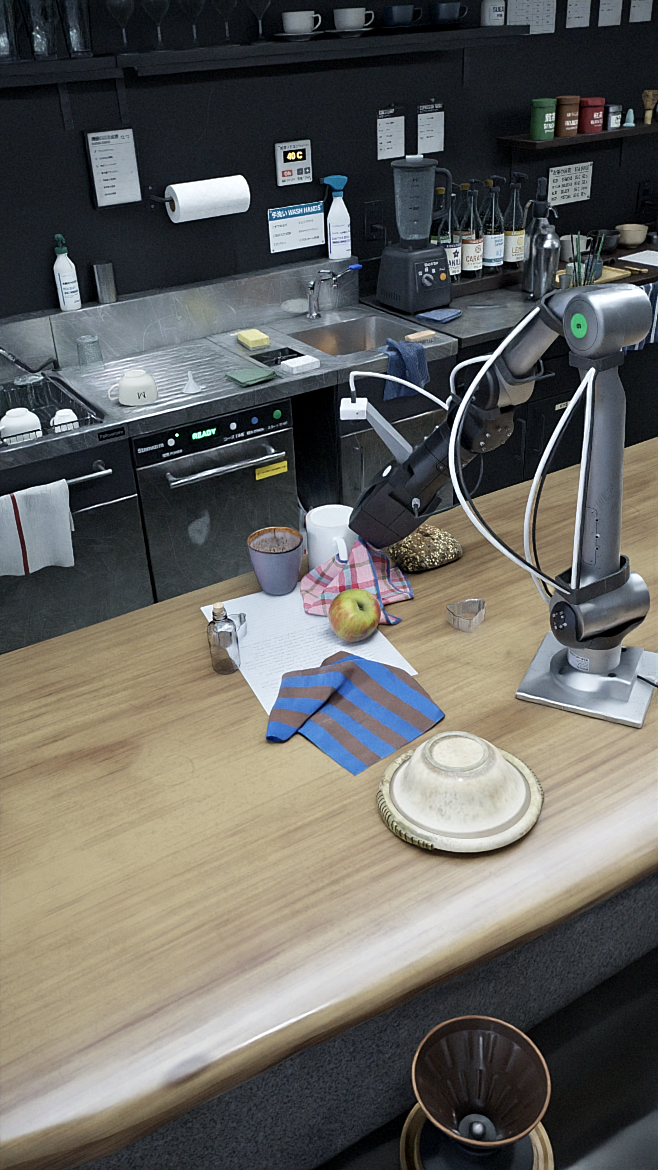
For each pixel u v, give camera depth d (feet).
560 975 3.709
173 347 9.698
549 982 3.685
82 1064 2.756
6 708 4.194
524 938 3.153
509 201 11.508
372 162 10.359
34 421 8.057
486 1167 3.032
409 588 4.876
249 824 3.532
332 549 4.863
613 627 3.943
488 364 3.616
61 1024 2.869
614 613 3.880
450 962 3.024
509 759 3.694
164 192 9.340
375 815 3.540
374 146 10.292
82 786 3.748
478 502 5.670
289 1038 2.826
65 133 8.661
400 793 3.527
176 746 3.925
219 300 9.857
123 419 8.016
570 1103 3.498
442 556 5.012
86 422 8.659
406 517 4.580
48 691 4.285
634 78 11.710
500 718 3.978
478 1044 3.119
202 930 3.136
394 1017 3.207
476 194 10.388
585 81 11.355
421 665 4.319
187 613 4.783
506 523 5.430
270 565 4.720
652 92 11.944
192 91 9.081
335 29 9.544
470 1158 3.021
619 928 3.805
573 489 5.757
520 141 10.754
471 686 4.171
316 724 3.943
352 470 9.452
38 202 8.785
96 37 8.467
